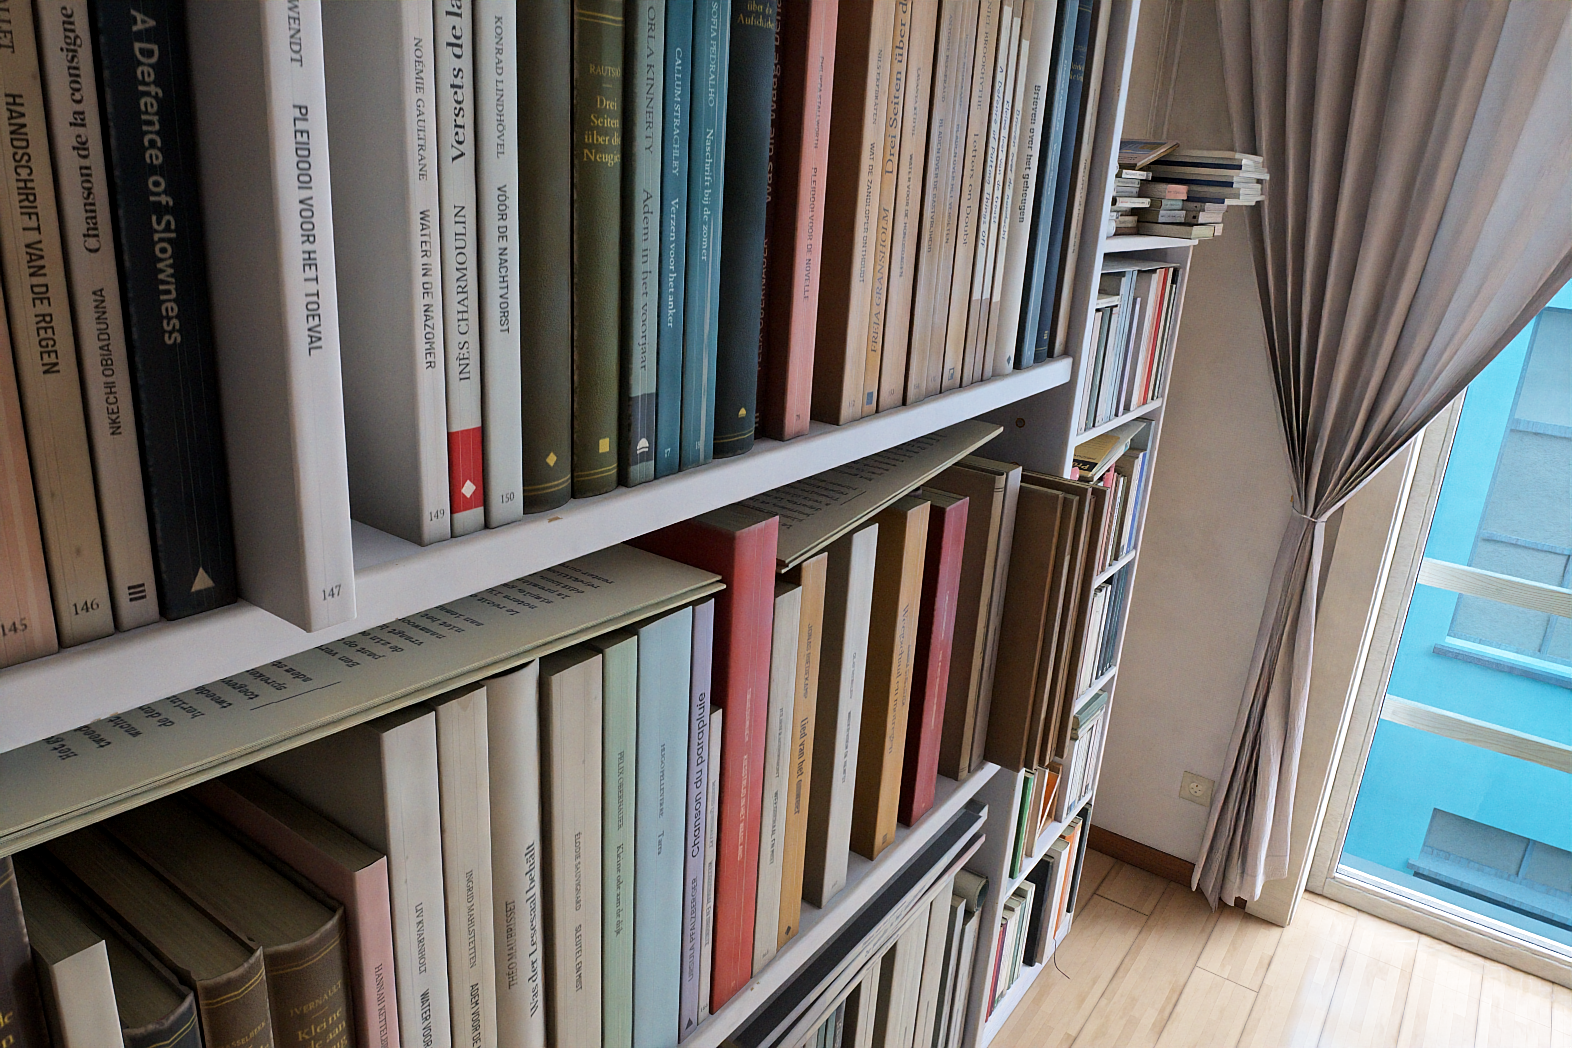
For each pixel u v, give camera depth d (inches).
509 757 14.91
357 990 13.72
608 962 17.98
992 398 25.04
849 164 18.65
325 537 10.28
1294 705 102.60
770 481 18.19
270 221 9.21
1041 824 93.84
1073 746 95.06
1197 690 111.95
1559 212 82.73
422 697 13.35
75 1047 10.65
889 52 18.43
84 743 11.25
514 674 14.60
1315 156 89.25
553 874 16.27
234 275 9.75
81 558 9.65
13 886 10.08
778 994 24.58
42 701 9.41
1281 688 103.67
